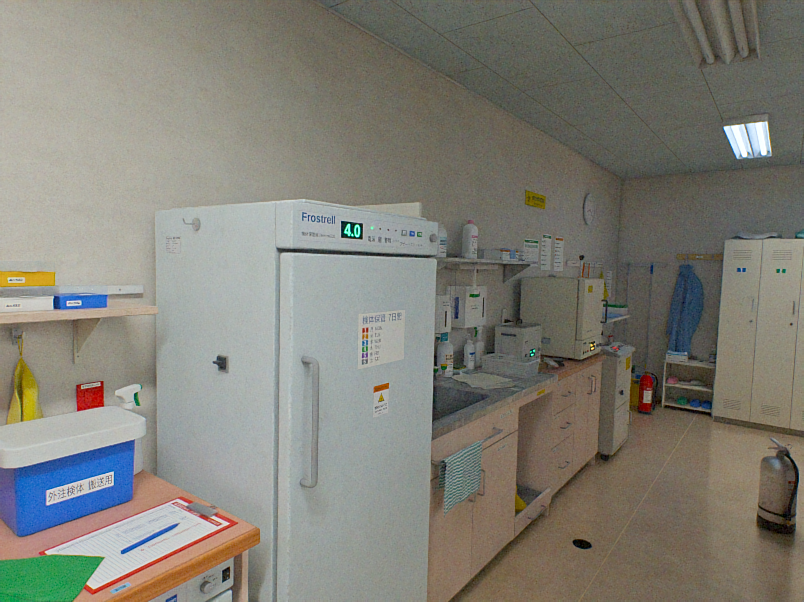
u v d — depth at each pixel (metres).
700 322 5.563
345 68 2.240
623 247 5.992
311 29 2.073
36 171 1.353
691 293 5.553
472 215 3.219
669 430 4.786
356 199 2.348
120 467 1.290
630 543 2.803
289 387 1.204
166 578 1.021
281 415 1.223
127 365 1.570
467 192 3.151
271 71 1.928
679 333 5.602
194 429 1.443
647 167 5.311
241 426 1.315
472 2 2.065
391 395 1.518
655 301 5.815
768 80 2.841
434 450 1.963
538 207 4.045
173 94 1.633
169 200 1.643
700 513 3.174
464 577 2.227
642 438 4.538
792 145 4.276
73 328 1.436
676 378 5.570
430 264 1.642
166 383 1.522
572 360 3.521
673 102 3.238
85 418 1.319
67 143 1.406
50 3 1.358
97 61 1.454
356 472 1.412
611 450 3.906
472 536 2.264
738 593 2.403
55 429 1.232
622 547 2.760
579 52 2.518
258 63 1.880
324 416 1.297
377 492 1.493
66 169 1.408
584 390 3.525
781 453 2.987
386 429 1.509
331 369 1.307
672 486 3.554
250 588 1.319
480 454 2.145
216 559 1.111
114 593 0.962
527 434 3.125
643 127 3.820
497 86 3.017
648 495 3.401
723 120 3.568
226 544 1.132
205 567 1.090
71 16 1.397
